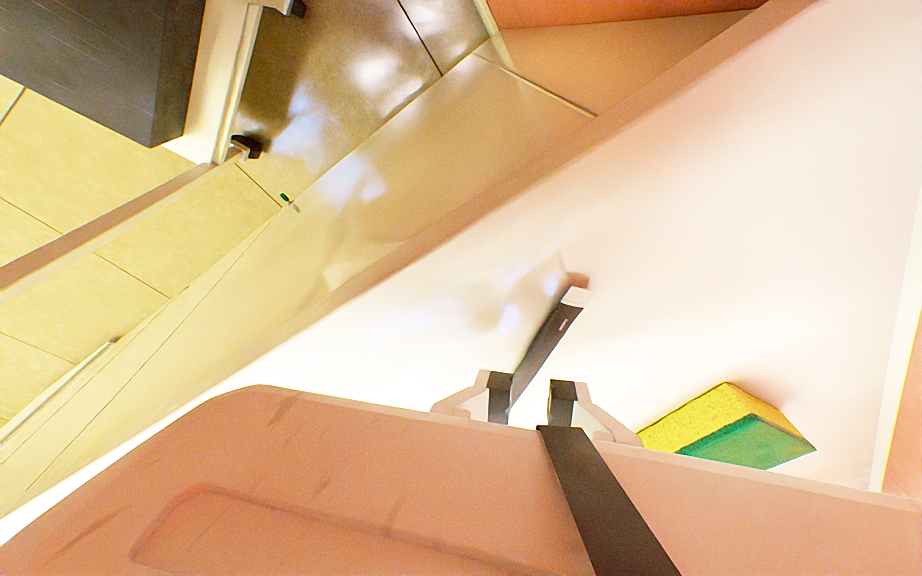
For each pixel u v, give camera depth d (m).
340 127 0.901
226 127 0.709
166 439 0.087
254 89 0.841
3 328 1.262
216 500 0.073
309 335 0.151
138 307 1.231
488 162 0.214
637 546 0.052
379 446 0.085
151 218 1.031
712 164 0.112
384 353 0.160
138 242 1.077
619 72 0.187
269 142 0.915
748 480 0.077
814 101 0.103
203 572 0.060
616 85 0.178
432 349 0.160
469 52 0.813
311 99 0.859
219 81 0.645
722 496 0.073
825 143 0.110
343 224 0.339
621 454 0.084
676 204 0.120
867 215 0.127
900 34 0.094
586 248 0.130
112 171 0.946
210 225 1.052
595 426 0.111
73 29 0.519
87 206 1.003
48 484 0.233
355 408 0.100
